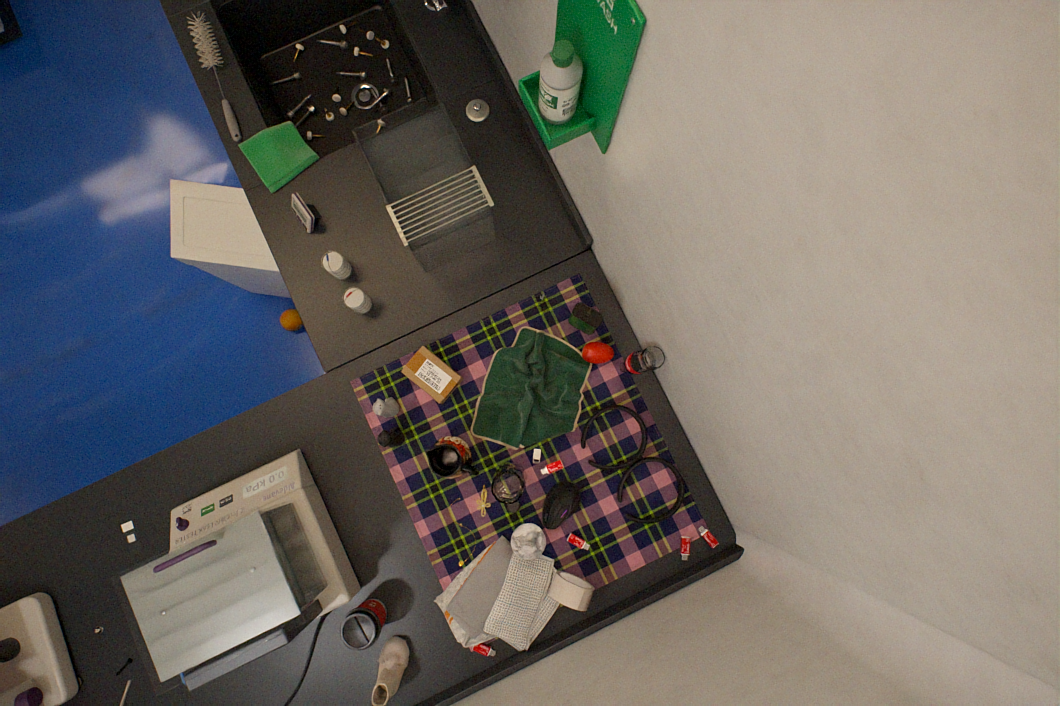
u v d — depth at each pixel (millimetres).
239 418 1466
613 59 837
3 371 2332
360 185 1534
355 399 1471
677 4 641
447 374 1426
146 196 2413
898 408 595
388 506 1442
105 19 2500
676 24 661
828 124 506
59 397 2320
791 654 922
